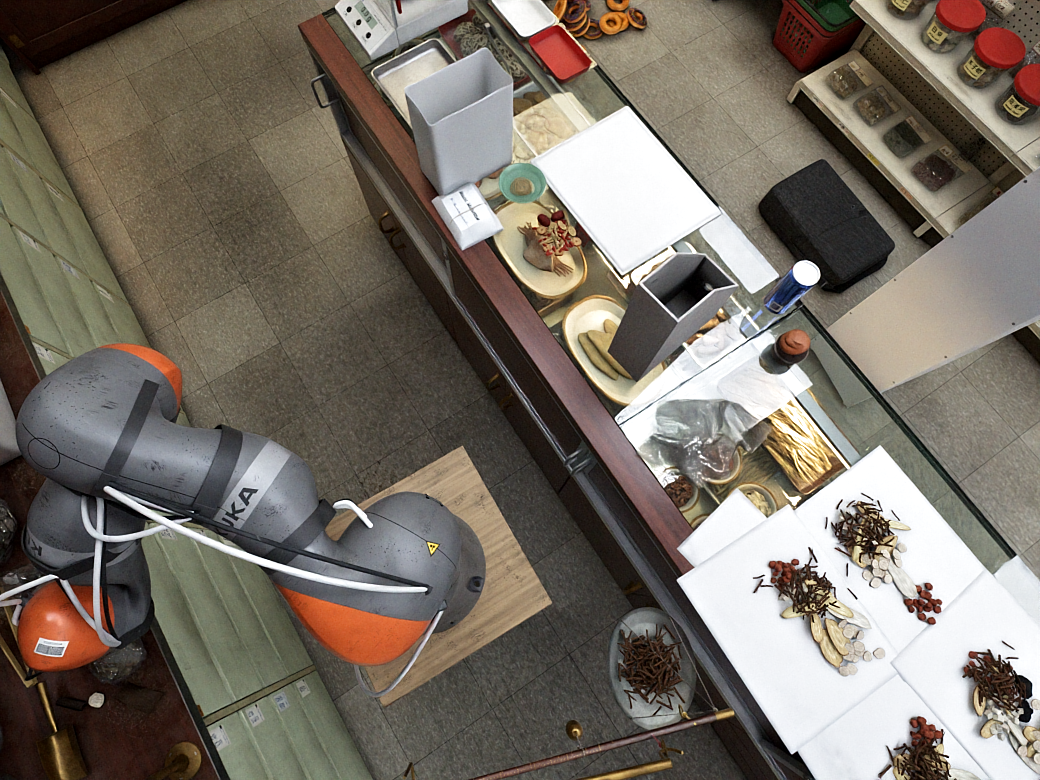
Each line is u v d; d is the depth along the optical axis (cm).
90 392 66.8
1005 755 107.4
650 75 267.9
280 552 74.2
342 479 216.0
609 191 139.9
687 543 117.8
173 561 143.5
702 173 253.4
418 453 218.8
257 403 223.9
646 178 140.9
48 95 263.7
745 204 249.2
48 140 257.0
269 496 73.8
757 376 145.1
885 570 114.4
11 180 185.0
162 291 236.8
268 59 269.7
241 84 265.7
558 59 151.3
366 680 197.2
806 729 108.5
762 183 252.1
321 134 258.2
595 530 177.8
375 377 227.0
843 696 110.1
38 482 125.6
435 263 178.9
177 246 242.5
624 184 140.4
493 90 129.6
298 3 279.1
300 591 75.2
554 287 155.0
